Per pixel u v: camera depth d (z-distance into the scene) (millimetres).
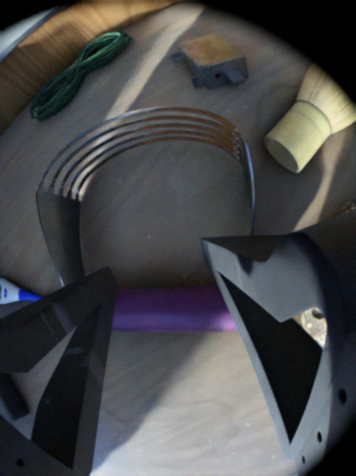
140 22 210
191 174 167
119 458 169
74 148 218
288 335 51
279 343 51
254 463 122
